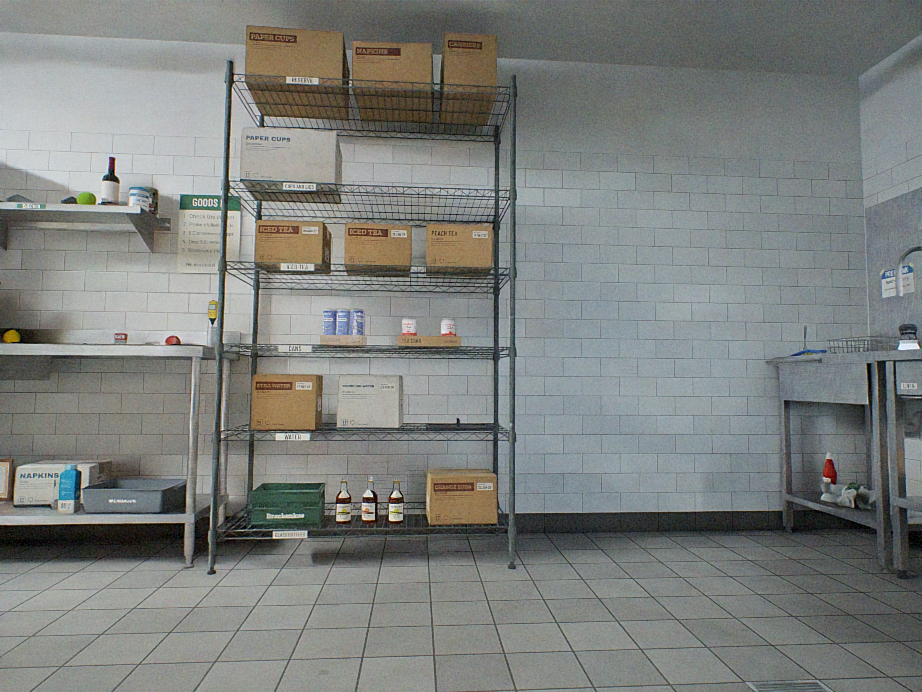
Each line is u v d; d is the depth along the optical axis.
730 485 3.095
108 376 2.878
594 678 1.537
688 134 3.205
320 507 2.426
